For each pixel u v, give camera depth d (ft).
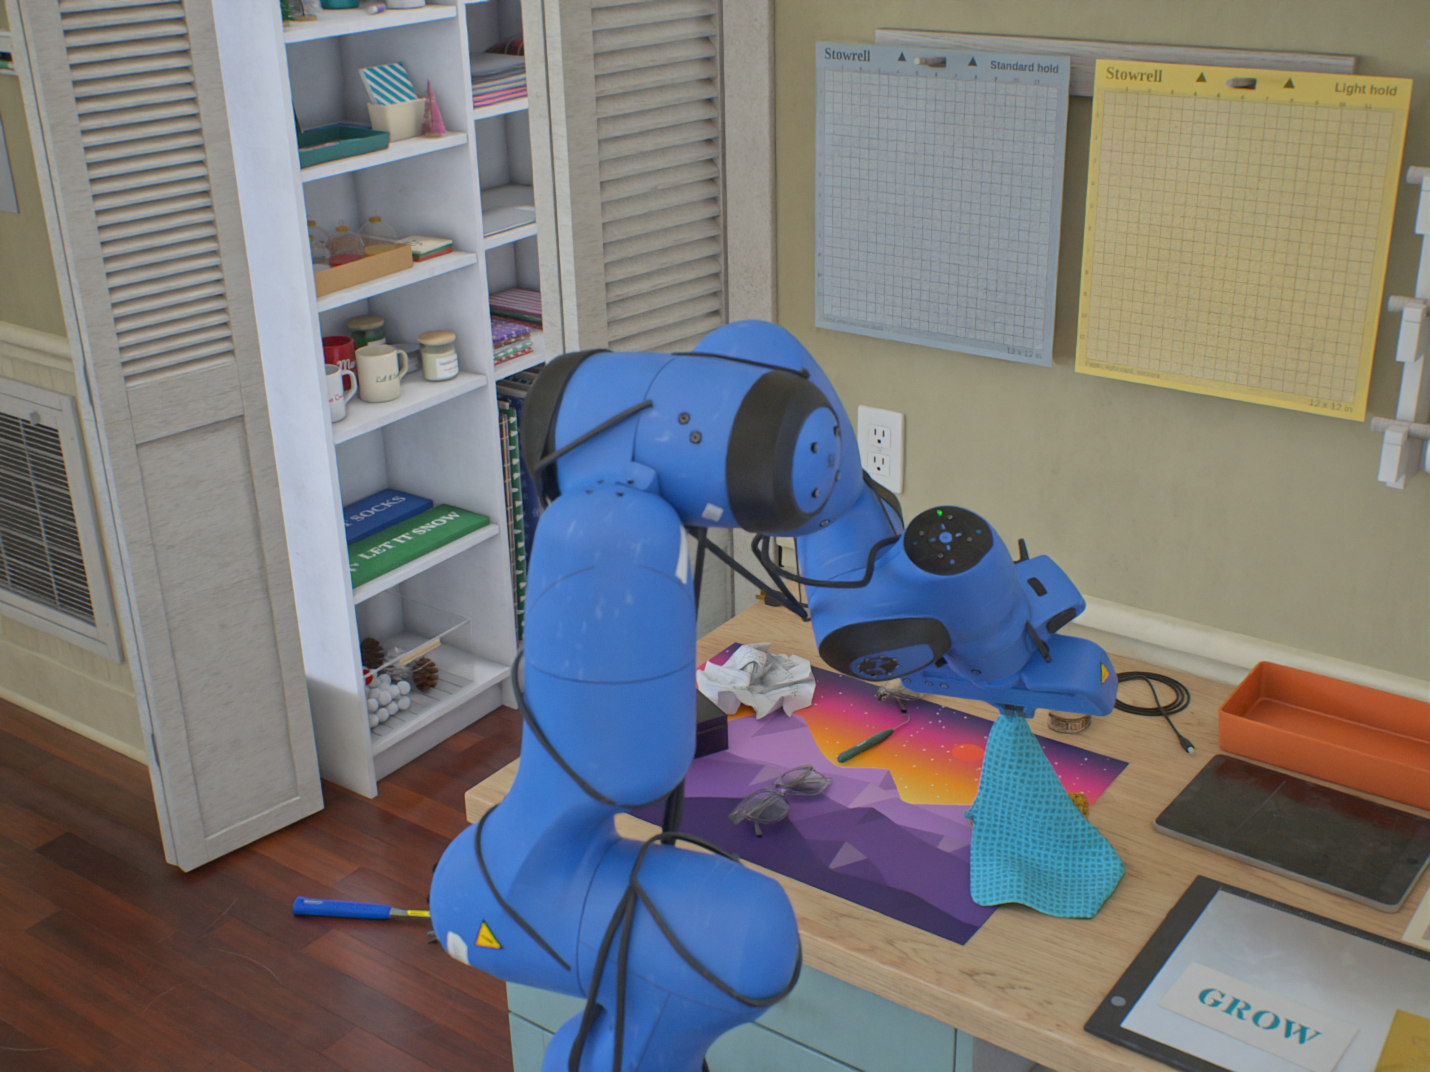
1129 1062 4.614
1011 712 5.229
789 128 6.979
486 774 11.649
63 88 8.662
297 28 9.551
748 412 3.344
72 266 8.992
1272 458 6.230
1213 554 6.508
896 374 7.088
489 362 11.387
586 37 6.566
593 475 3.460
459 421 11.742
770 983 3.476
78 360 9.280
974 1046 5.060
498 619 12.236
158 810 10.505
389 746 11.446
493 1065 8.950
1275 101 5.629
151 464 9.638
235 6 9.450
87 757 12.002
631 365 3.520
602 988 3.535
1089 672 4.836
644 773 3.398
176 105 9.156
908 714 6.389
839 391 7.294
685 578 3.376
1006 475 6.939
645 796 3.429
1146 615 6.726
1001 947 5.089
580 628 3.296
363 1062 8.998
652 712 3.365
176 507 9.829
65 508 11.602
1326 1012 4.738
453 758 11.857
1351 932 5.066
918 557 4.417
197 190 9.348
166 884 10.548
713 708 6.173
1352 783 5.827
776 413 3.334
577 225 6.801
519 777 3.538
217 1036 9.220
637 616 3.296
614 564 3.269
